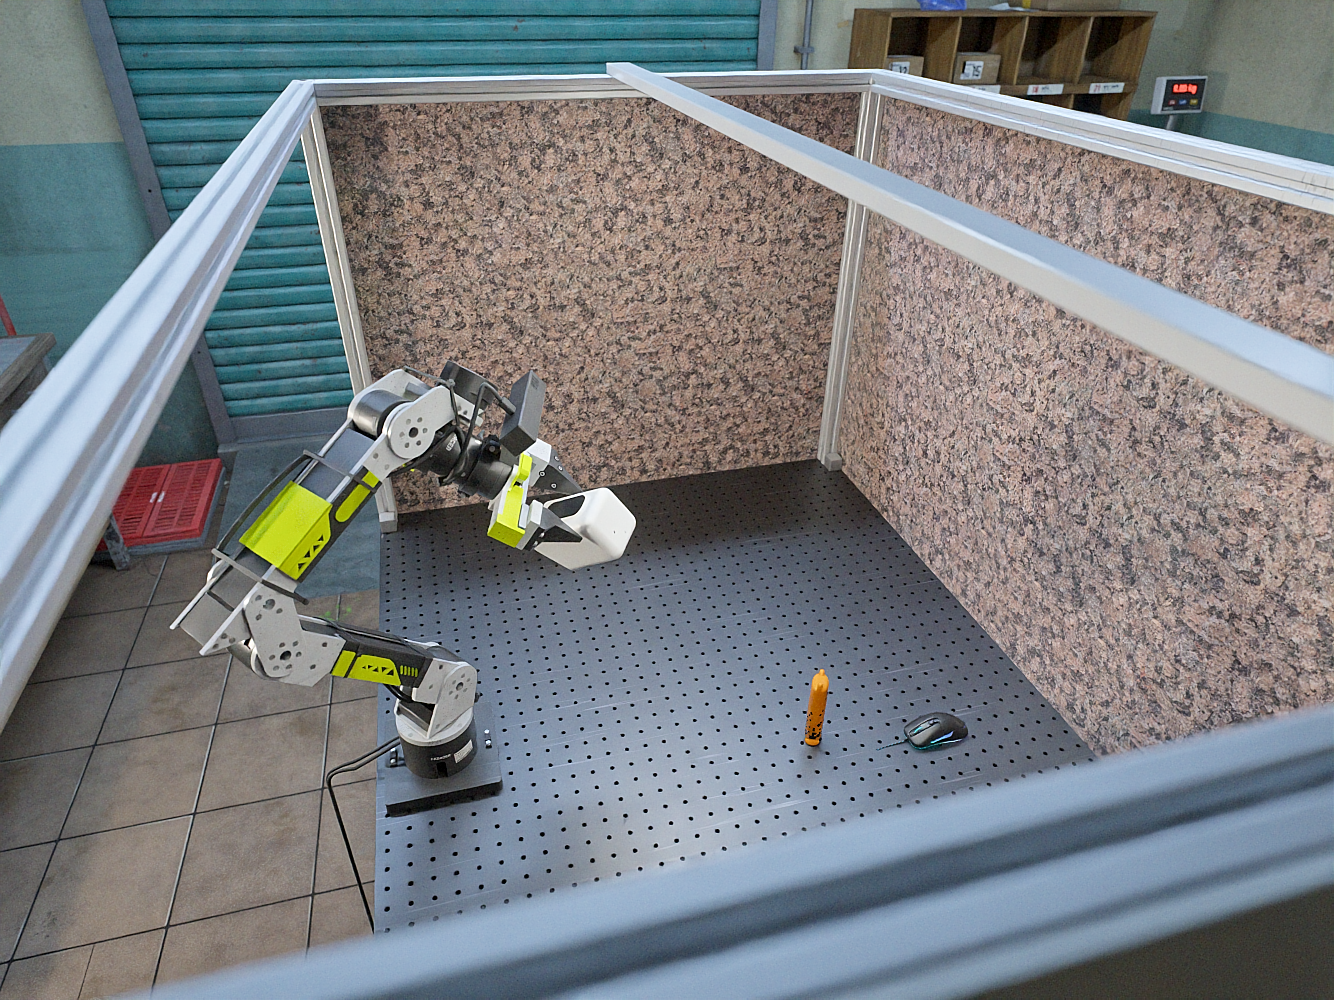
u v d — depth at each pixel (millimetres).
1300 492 798
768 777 1085
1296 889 155
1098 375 1026
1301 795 181
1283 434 807
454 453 896
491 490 919
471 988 142
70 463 284
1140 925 149
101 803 2104
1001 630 1288
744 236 1493
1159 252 916
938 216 510
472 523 1571
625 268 1465
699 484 1697
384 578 1428
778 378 1665
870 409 1596
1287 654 834
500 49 3008
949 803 170
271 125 898
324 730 2312
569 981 146
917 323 1399
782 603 1383
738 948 151
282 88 2903
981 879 163
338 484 806
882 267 1483
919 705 1194
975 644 1303
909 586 1424
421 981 139
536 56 3049
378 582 2860
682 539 1534
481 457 902
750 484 1699
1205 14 3682
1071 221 1034
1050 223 1070
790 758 1112
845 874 157
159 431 3452
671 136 1370
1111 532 1040
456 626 1327
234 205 585
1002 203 1153
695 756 1113
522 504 910
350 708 2380
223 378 3355
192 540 3008
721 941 152
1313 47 3317
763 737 1142
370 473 814
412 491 1579
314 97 1184
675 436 1671
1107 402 1017
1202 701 941
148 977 1746
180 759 2223
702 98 952
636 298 1499
